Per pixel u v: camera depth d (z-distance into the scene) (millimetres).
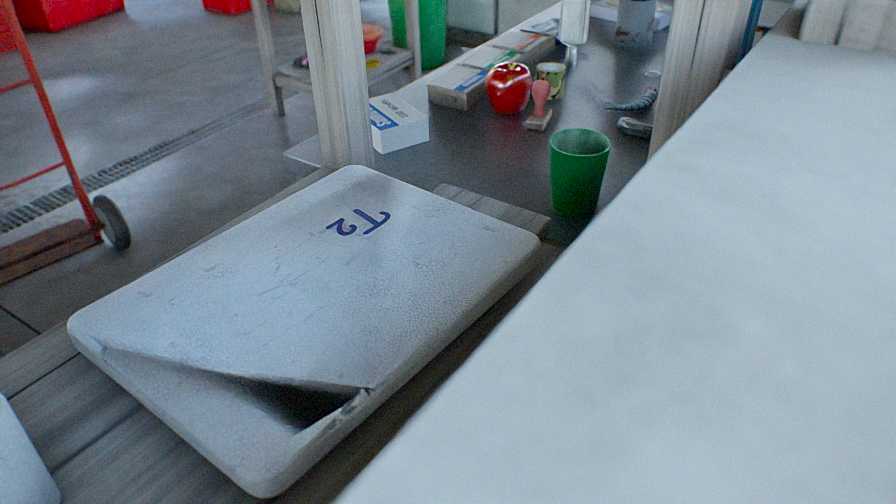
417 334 512
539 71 1181
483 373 205
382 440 477
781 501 166
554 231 862
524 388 199
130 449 475
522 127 1110
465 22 3849
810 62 405
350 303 543
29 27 4391
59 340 568
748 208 274
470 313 544
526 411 192
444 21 3599
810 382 197
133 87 3558
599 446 180
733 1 466
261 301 548
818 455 176
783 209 273
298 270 580
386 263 586
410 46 3291
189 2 4838
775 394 194
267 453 426
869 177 292
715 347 210
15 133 3130
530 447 181
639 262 247
